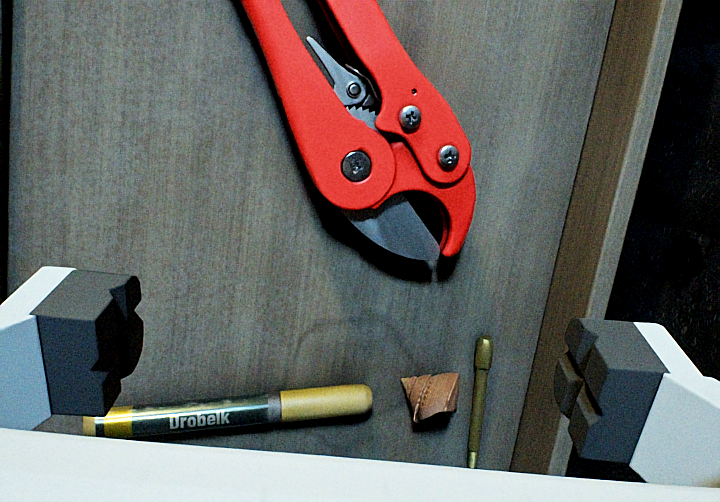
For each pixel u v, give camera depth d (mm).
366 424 333
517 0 292
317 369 317
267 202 287
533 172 318
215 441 313
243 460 53
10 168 256
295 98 253
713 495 55
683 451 87
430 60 289
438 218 312
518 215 323
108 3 249
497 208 319
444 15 285
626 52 295
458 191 281
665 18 276
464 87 297
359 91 266
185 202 278
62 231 268
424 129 266
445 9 285
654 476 92
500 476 55
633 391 90
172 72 262
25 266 268
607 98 307
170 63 261
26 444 52
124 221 274
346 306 312
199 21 260
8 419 85
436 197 279
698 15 354
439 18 285
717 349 299
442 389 309
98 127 261
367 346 321
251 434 317
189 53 262
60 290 91
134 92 261
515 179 317
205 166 276
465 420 349
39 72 250
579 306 314
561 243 334
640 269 383
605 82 310
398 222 286
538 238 330
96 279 96
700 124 332
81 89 255
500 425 356
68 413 92
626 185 294
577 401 98
